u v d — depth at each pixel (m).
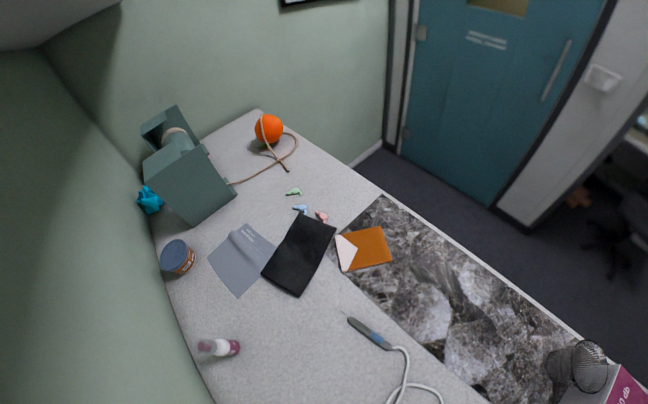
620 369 0.142
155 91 0.592
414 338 0.327
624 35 0.361
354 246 0.449
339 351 0.328
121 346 0.196
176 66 0.599
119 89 0.497
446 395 0.257
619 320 0.722
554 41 0.593
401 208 0.508
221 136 0.801
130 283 0.309
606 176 0.801
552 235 1.221
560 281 1.007
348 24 0.996
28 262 0.127
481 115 1.103
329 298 0.392
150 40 0.490
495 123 1.060
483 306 0.341
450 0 0.821
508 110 0.956
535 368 0.246
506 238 1.278
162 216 0.561
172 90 0.635
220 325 0.364
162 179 0.398
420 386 0.271
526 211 1.174
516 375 0.248
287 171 0.620
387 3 1.067
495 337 0.300
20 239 0.127
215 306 0.390
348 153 1.692
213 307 0.388
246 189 0.597
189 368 0.291
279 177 0.615
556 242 1.181
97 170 0.397
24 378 0.062
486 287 0.363
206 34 0.608
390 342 0.329
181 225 0.533
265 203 0.558
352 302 0.383
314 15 0.844
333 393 0.282
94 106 0.460
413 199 1.579
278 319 0.371
